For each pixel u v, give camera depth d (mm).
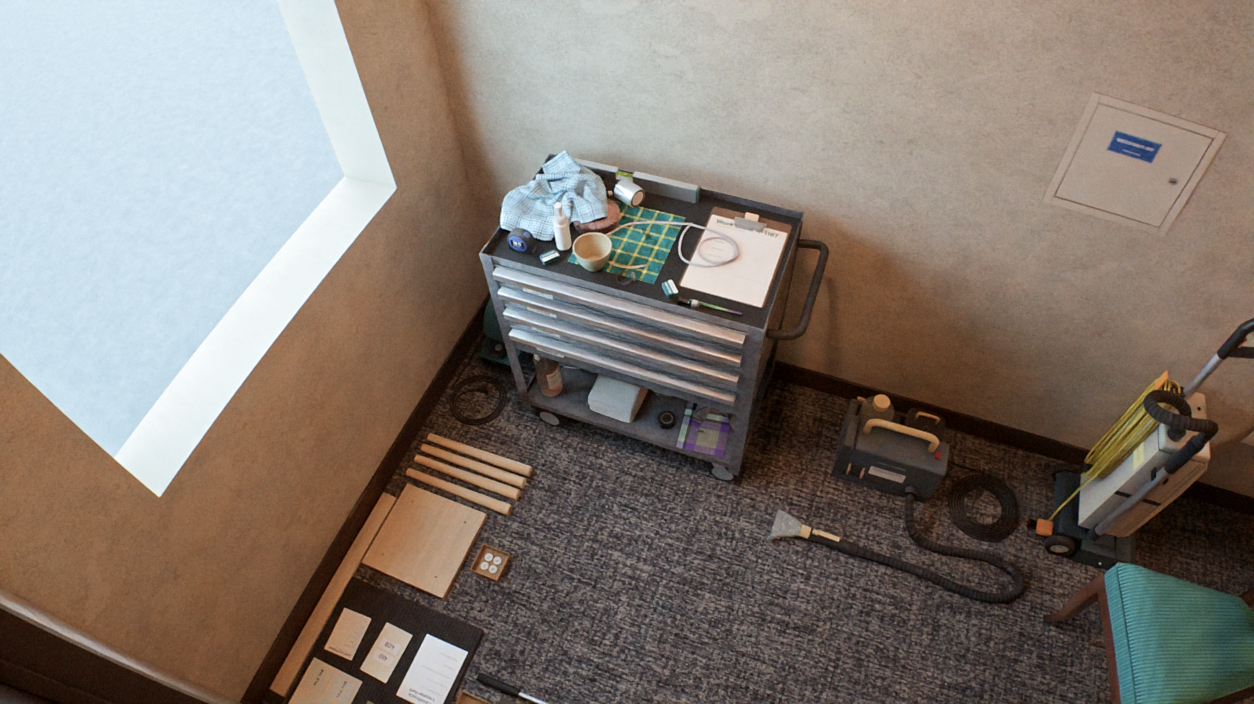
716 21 1753
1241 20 1240
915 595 2275
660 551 2400
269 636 2096
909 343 2390
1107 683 2051
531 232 2005
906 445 2339
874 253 2150
